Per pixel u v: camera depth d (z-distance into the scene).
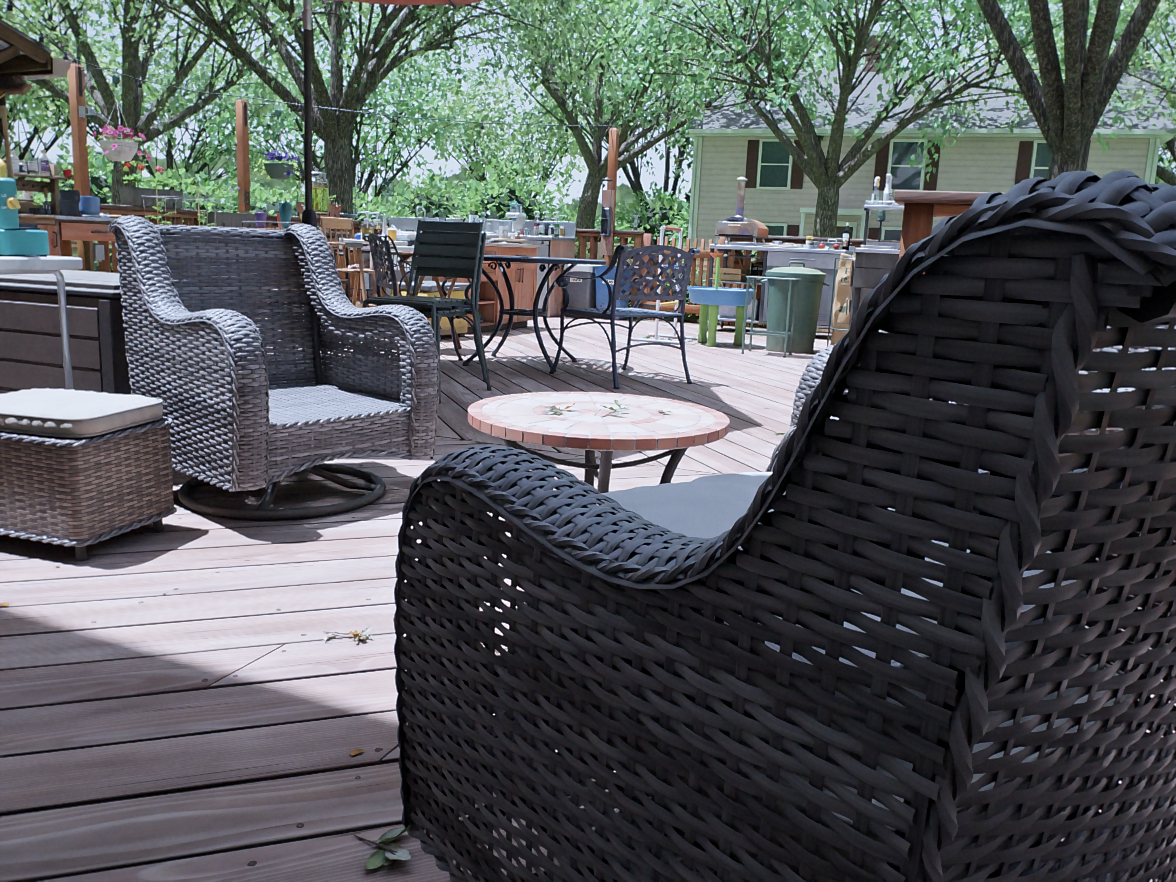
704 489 1.074
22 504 2.180
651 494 1.036
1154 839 0.699
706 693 0.628
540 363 6.328
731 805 0.611
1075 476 0.462
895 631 0.502
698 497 1.025
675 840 0.662
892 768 0.510
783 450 0.550
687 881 0.659
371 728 1.504
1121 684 0.555
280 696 1.594
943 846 0.501
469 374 5.649
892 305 0.492
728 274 9.859
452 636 0.914
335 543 2.413
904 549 0.497
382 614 1.967
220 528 2.497
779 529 0.568
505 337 6.445
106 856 1.158
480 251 4.919
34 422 2.133
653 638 0.666
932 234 0.472
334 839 1.218
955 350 0.465
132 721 1.486
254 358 2.347
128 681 1.619
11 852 1.154
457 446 3.631
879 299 0.489
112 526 2.242
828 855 0.550
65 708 1.514
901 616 0.502
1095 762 0.573
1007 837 0.552
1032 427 0.434
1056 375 0.419
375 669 1.719
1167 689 0.597
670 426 1.768
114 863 1.146
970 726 0.478
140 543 2.342
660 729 0.665
